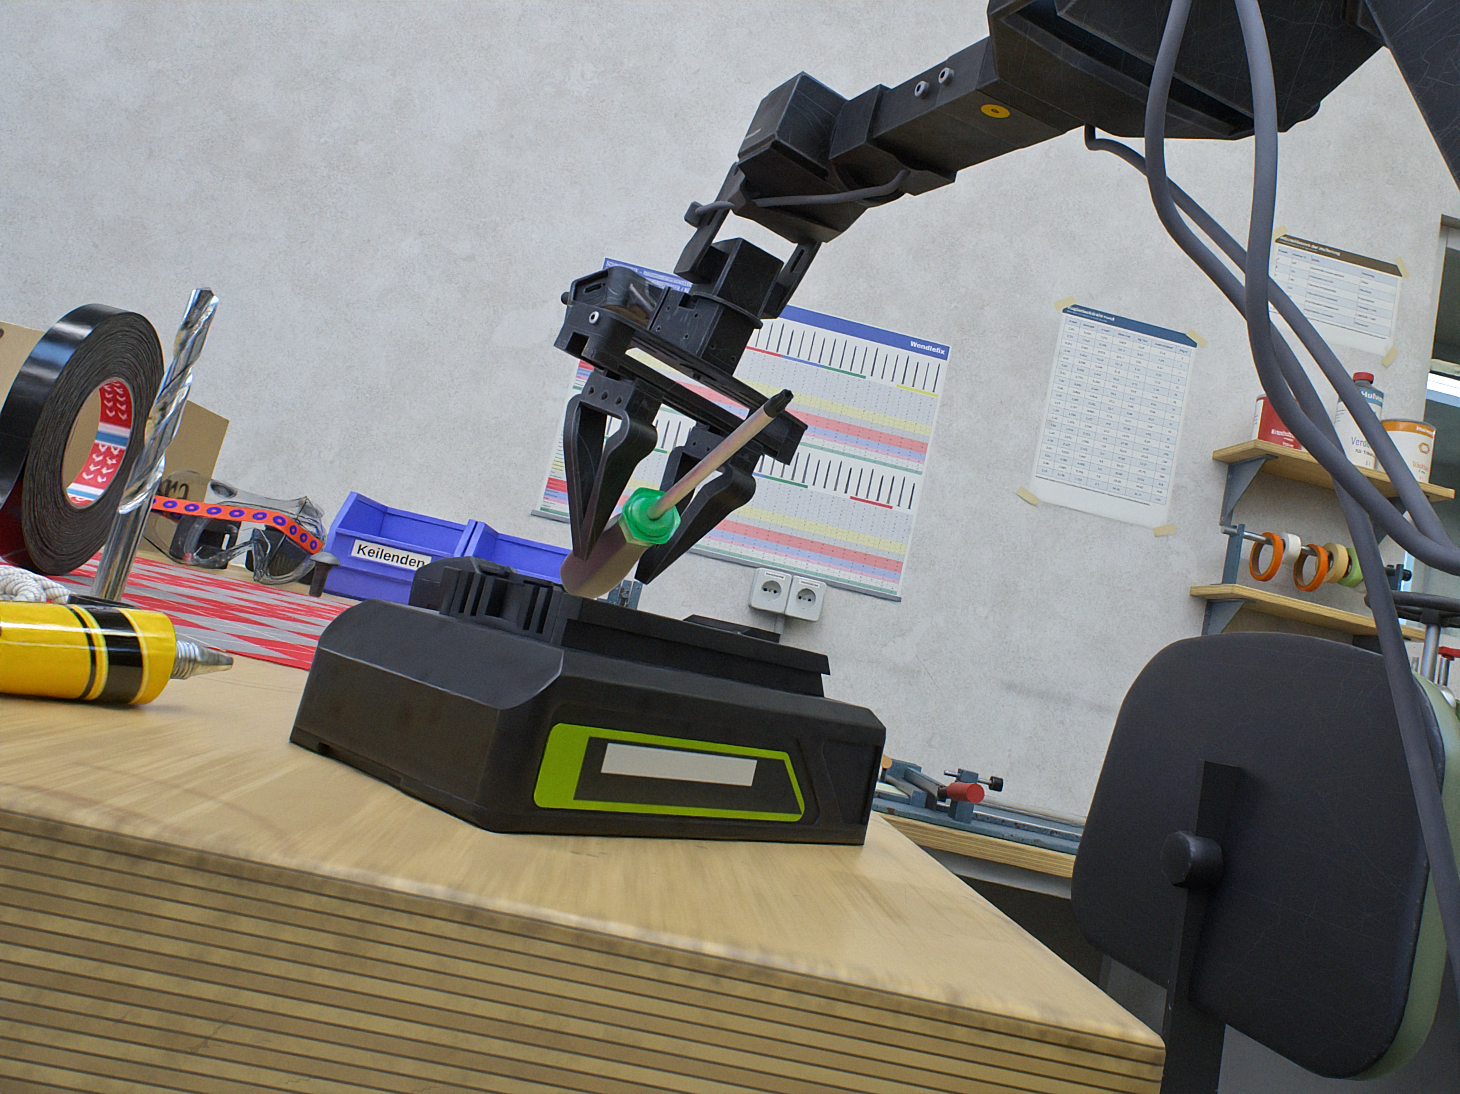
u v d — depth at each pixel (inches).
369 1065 7.73
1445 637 97.31
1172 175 98.76
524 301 90.15
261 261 88.10
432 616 12.14
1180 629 92.76
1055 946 87.75
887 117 18.66
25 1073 7.48
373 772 11.47
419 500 86.88
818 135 20.47
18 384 24.70
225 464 85.54
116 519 16.06
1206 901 36.81
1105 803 43.74
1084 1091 8.28
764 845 12.71
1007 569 91.72
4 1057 7.48
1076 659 91.32
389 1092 7.72
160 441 16.28
